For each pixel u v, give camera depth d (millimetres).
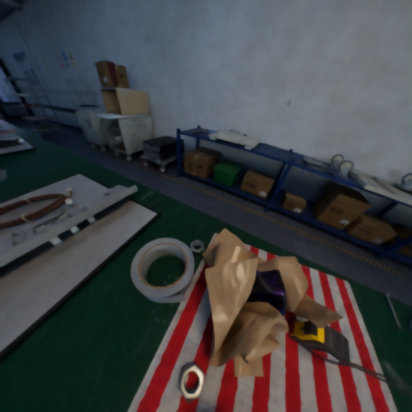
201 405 129
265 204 1665
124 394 128
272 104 1476
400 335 193
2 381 117
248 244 322
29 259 213
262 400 135
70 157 577
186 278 203
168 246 252
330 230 1419
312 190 1811
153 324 184
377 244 1289
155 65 1798
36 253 223
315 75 1159
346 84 1090
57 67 2757
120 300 201
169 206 392
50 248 235
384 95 1007
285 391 142
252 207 1745
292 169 1794
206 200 1737
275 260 221
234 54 1351
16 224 250
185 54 1556
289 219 1652
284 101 1404
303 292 198
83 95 2902
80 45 2137
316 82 1185
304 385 147
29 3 2075
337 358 141
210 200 1747
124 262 250
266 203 1650
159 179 2001
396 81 930
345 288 254
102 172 499
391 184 1255
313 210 1675
